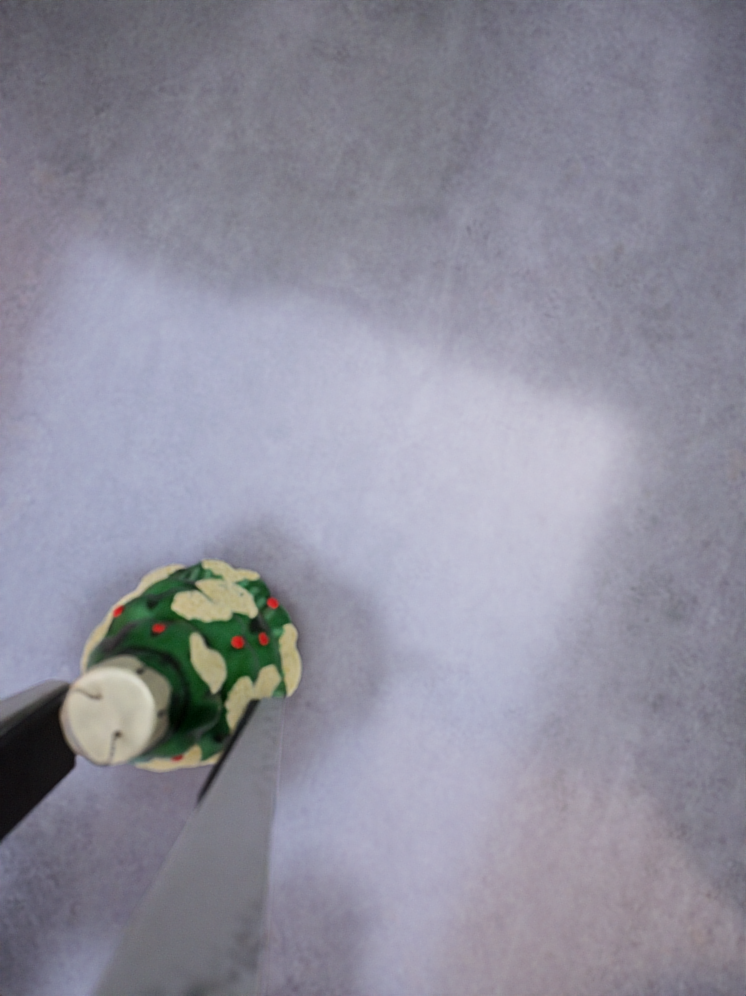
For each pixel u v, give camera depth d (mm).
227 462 150
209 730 108
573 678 147
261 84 157
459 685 146
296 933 142
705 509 150
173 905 54
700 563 149
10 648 146
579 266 154
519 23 159
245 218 154
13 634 146
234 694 109
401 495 150
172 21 158
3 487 149
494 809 144
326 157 156
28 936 141
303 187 155
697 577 149
